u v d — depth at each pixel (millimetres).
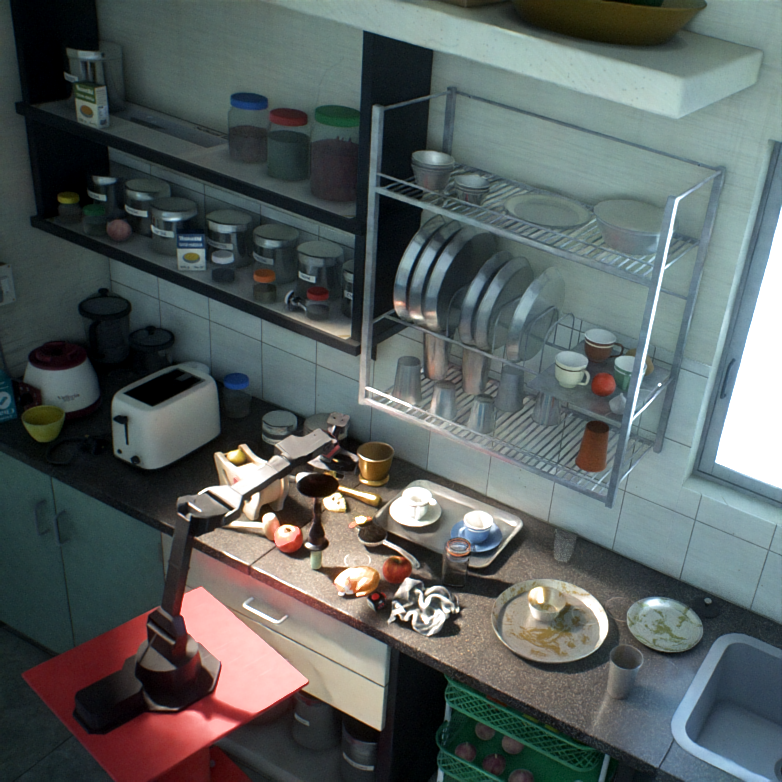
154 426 2565
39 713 2883
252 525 2472
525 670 2249
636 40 1775
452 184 2432
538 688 2209
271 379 2971
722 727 2459
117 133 2523
